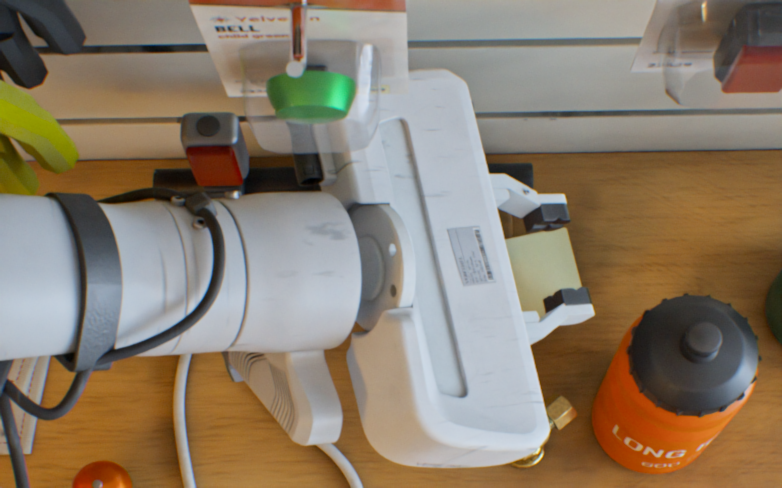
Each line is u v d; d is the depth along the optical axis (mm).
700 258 1001
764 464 962
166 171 886
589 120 973
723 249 1002
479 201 746
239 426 970
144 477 961
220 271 647
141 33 849
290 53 550
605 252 1002
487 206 747
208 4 554
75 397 627
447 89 758
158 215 657
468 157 751
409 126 742
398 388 694
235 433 969
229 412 973
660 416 823
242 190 872
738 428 969
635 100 944
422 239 728
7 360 625
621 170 1018
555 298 767
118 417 972
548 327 750
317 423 701
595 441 967
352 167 722
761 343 984
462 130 755
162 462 964
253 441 967
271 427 970
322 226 682
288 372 708
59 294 616
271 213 678
